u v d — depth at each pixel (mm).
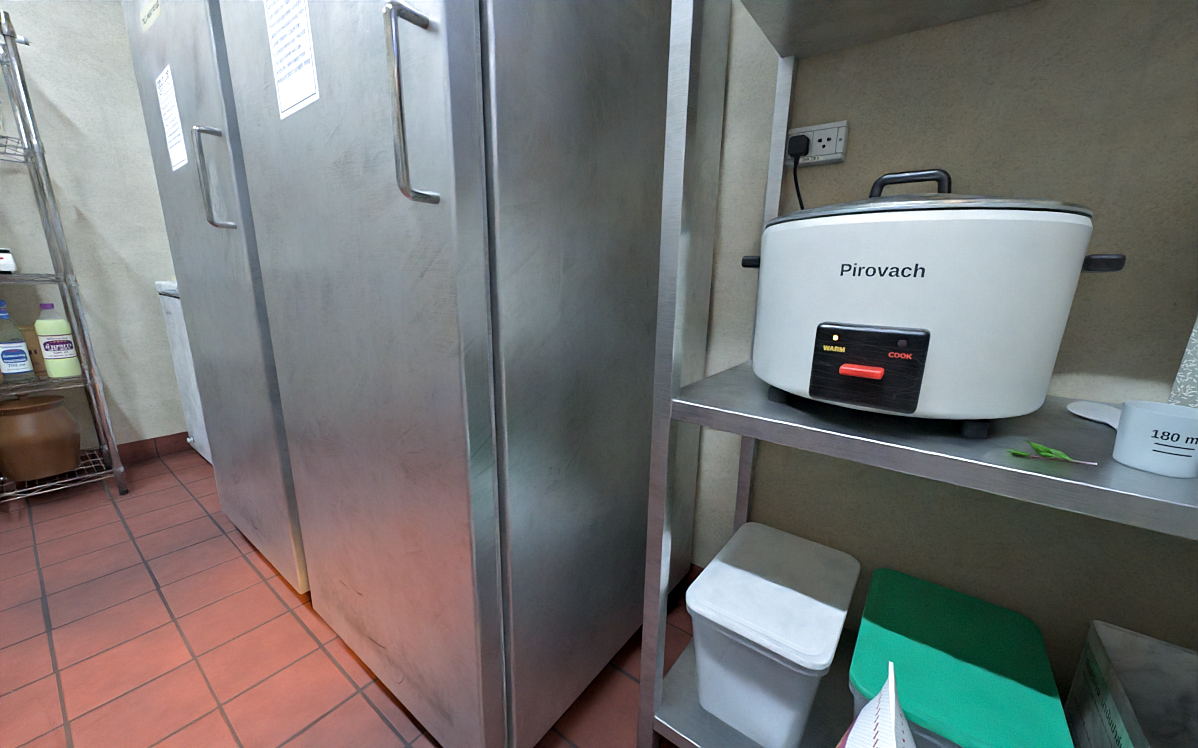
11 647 1087
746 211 1047
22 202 1754
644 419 927
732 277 1094
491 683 684
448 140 494
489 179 547
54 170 1804
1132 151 688
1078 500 435
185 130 1034
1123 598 781
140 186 2000
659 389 694
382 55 537
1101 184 713
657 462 720
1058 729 577
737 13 985
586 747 890
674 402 688
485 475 610
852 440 547
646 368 902
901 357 510
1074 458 493
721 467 1202
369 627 887
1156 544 746
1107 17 680
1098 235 724
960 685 637
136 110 1956
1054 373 783
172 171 1156
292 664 1059
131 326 2044
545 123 590
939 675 652
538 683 770
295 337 855
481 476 604
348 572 904
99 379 1712
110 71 1881
